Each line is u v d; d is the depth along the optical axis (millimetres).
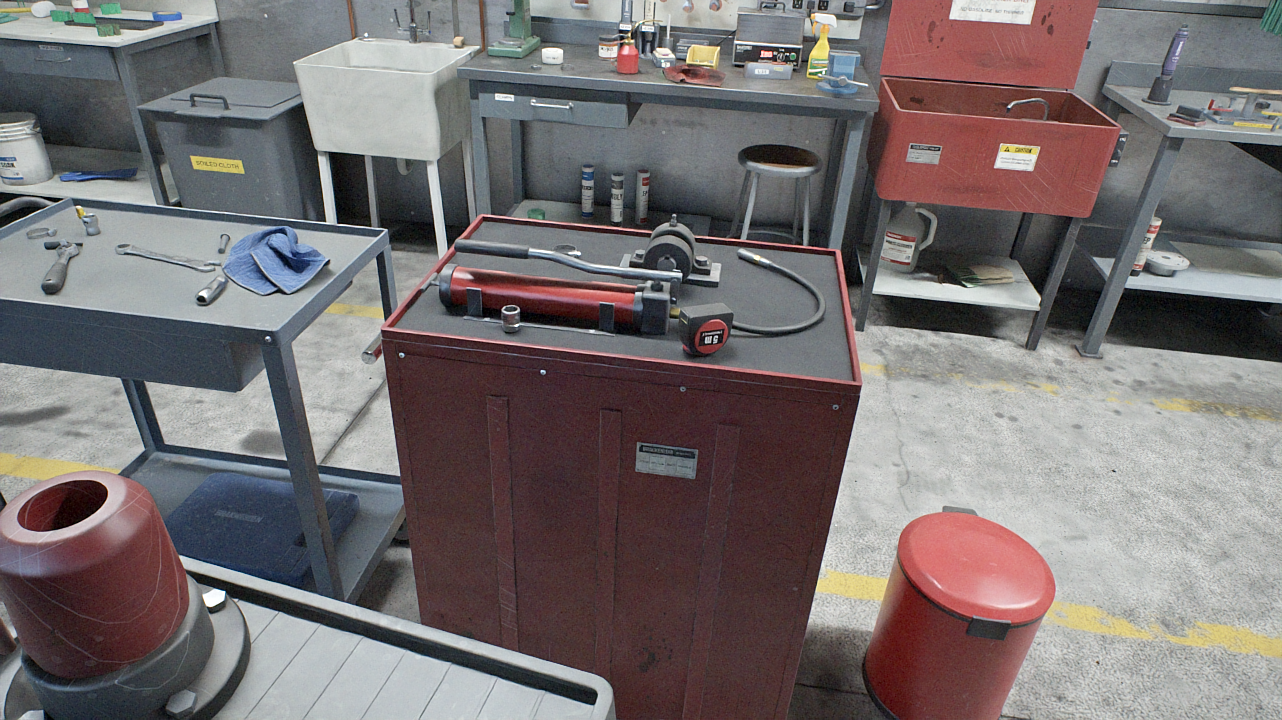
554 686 466
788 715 1729
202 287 1479
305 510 1524
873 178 3077
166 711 425
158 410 2563
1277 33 2830
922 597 1546
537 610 1398
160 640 422
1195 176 3327
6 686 451
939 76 3178
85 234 1656
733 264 1407
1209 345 3247
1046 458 2552
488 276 1191
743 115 3475
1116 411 2802
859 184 3553
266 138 3127
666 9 3272
